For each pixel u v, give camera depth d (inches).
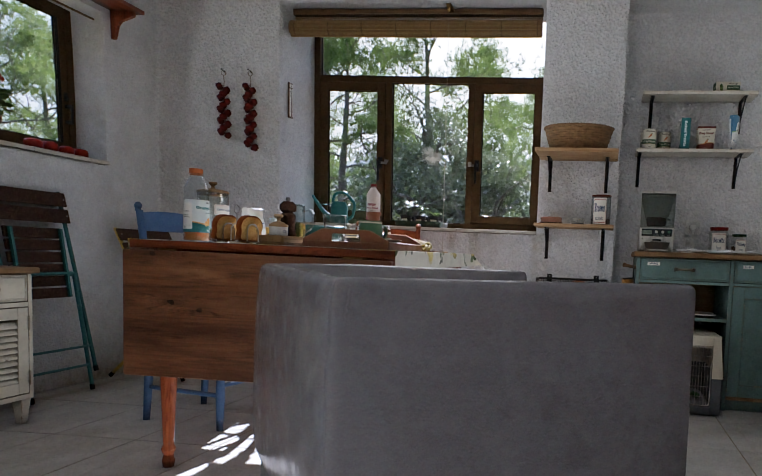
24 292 108.18
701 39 152.25
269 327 52.48
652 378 48.40
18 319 107.29
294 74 164.12
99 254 145.48
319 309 38.42
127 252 84.75
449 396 40.89
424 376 40.02
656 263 139.19
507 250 162.29
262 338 55.45
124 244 144.68
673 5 147.88
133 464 91.94
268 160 158.88
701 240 155.88
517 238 161.72
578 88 147.79
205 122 160.17
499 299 42.10
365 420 38.62
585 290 45.30
